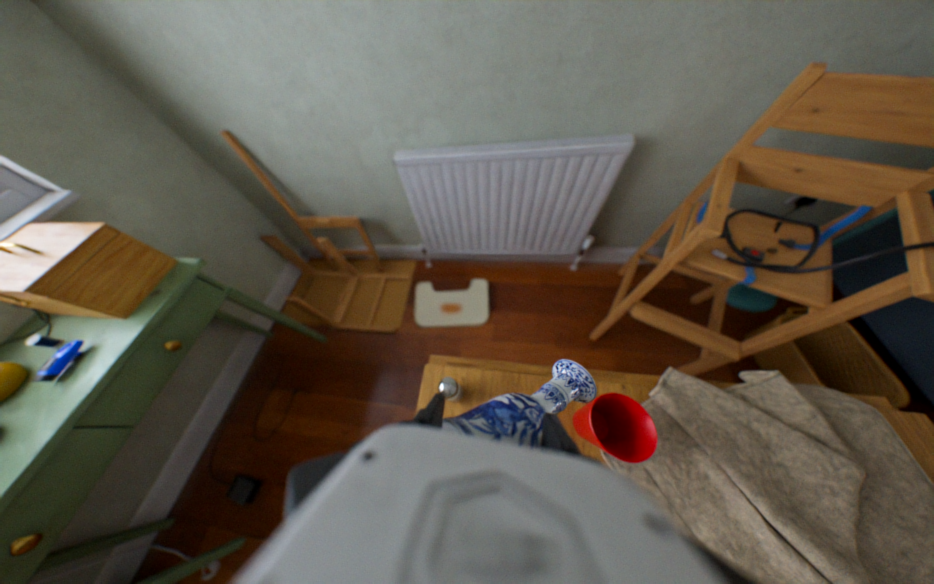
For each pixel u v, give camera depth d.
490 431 0.139
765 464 0.312
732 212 0.764
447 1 0.595
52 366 0.563
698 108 0.721
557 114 0.779
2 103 0.658
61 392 0.558
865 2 0.523
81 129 0.784
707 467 0.328
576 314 1.249
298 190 1.206
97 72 0.810
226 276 1.226
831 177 0.606
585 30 0.610
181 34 0.716
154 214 0.959
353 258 1.680
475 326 1.291
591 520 0.055
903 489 0.296
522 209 1.045
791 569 0.269
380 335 1.339
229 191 1.222
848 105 0.515
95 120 0.810
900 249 0.491
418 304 1.375
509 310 1.313
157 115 0.948
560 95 0.734
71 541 0.800
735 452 0.316
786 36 0.578
